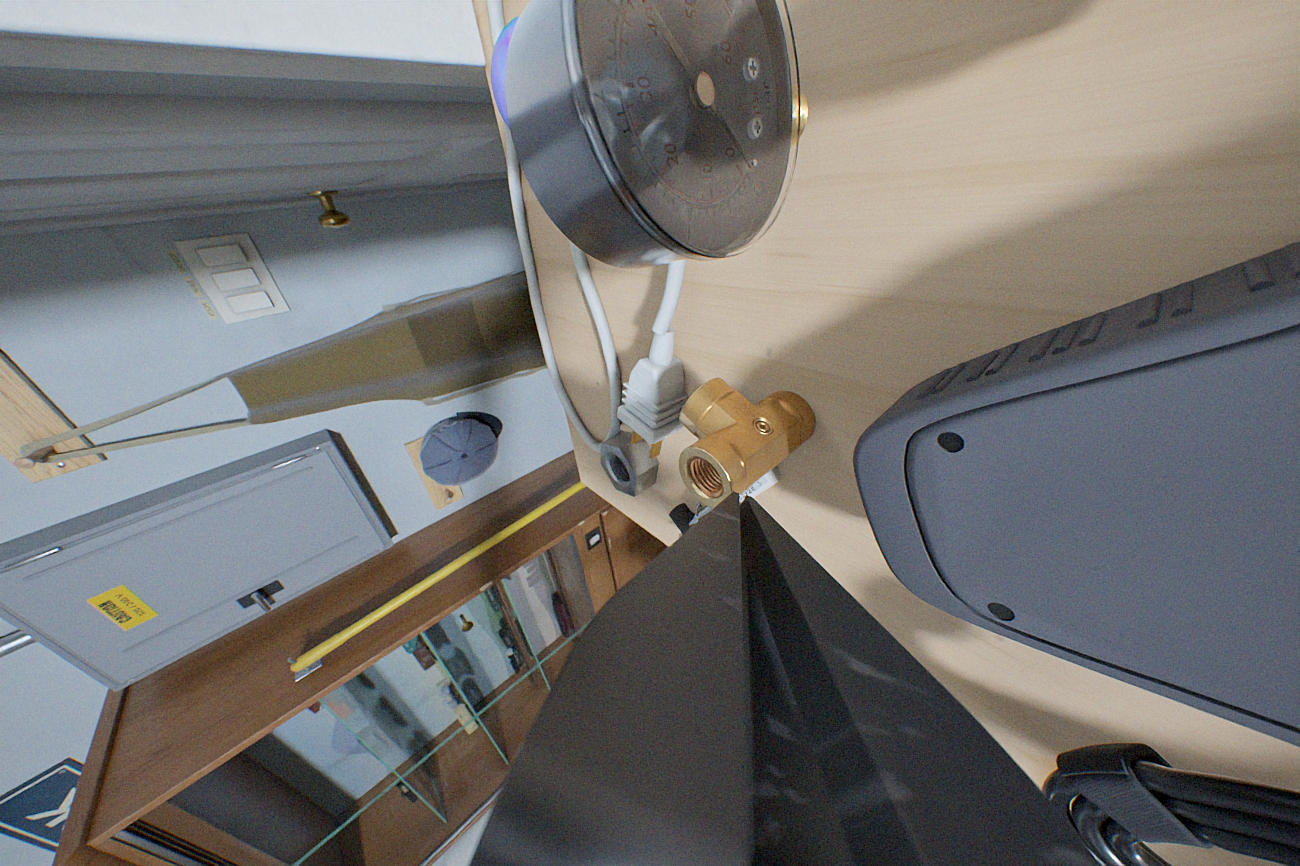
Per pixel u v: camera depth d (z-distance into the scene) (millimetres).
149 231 742
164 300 781
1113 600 68
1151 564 62
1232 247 62
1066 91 67
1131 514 62
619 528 1326
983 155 77
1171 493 58
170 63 139
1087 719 106
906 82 81
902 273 95
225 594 919
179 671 939
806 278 113
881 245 96
